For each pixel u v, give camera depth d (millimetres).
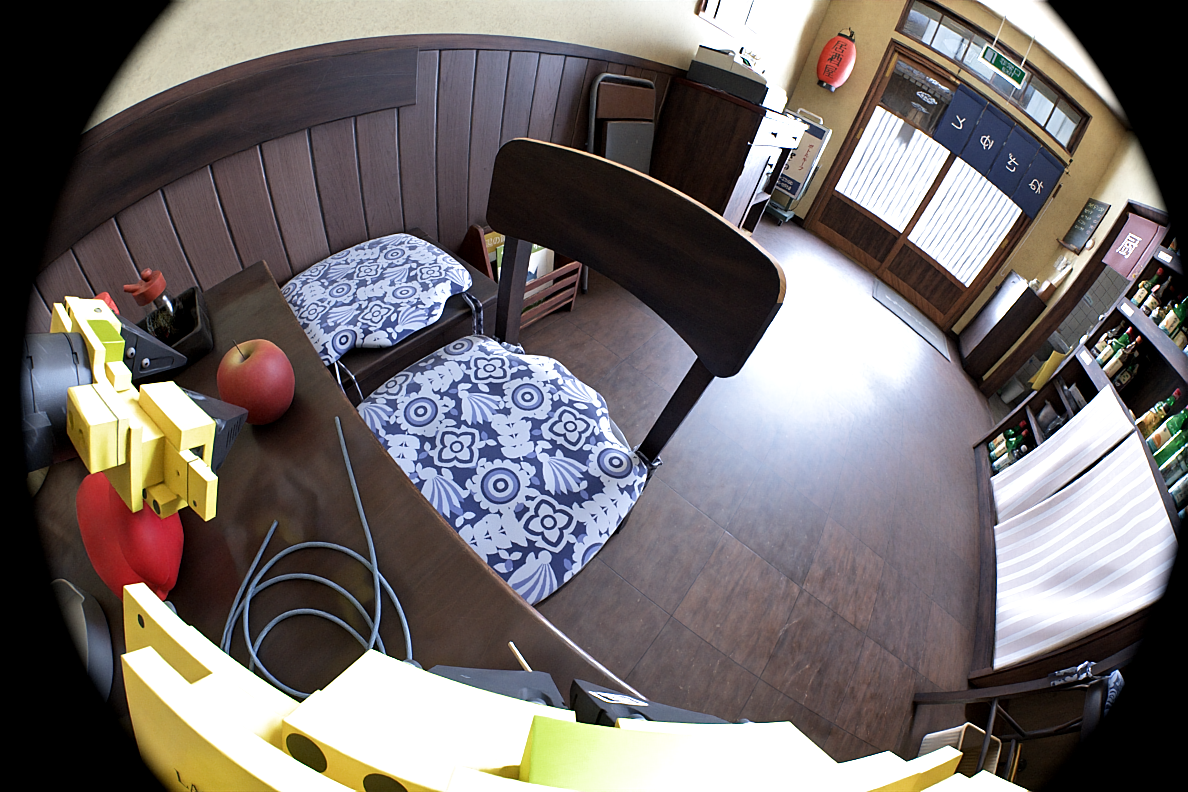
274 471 199
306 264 686
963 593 995
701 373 453
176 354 145
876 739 643
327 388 251
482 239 941
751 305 358
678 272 424
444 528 214
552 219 485
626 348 1402
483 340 621
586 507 472
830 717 694
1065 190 1235
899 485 1284
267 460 202
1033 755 339
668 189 391
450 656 168
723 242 367
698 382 461
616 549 924
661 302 458
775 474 1184
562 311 1457
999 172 1580
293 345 266
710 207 1526
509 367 587
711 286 395
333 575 175
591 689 96
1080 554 572
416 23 494
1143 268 496
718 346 405
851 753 620
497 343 632
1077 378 993
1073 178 1129
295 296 605
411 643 166
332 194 638
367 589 177
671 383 1339
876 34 1625
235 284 292
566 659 182
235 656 120
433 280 714
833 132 2378
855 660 808
